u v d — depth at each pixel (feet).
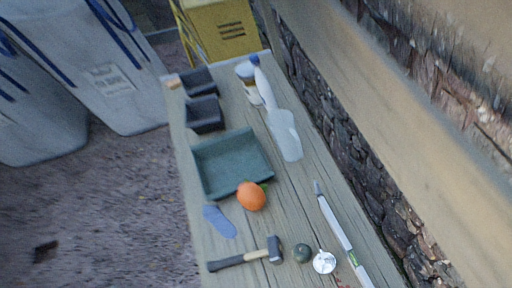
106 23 5.198
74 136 6.612
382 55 1.040
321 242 2.349
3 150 6.045
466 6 0.246
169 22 9.974
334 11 1.223
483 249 0.898
